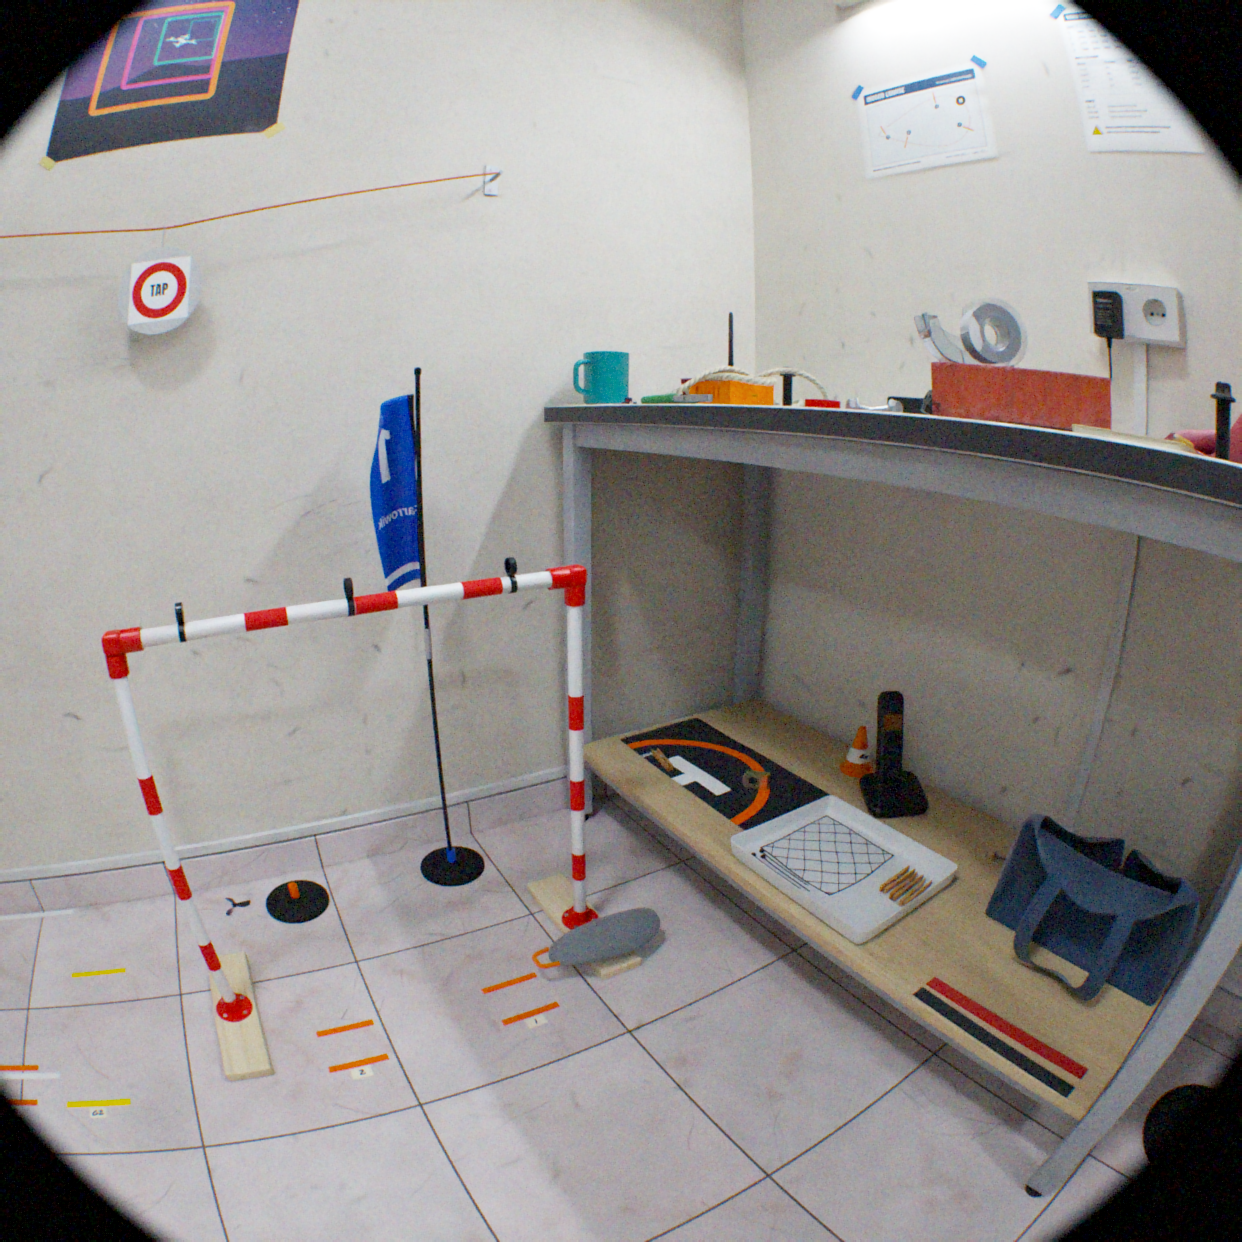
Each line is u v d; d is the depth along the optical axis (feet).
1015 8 2.016
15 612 2.599
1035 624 3.082
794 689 4.778
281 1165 1.794
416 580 3.794
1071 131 2.143
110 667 1.996
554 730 4.511
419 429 3.238
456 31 2.903
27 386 2.369
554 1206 1.807
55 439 2.540
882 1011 2.729
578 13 3.197
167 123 2.305
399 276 3.280
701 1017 2.818
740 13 3.725
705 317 4.306
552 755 4.552
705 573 4.826
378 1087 2.313
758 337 4.521
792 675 4.779
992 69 2.355
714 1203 1.806
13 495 2.469
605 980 3.079
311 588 3.493
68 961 2.547
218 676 3.319
